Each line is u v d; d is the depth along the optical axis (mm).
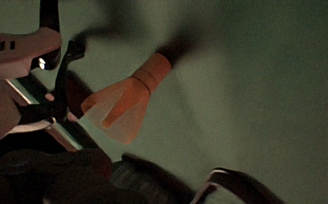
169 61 314
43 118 331
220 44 251
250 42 231
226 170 444
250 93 279
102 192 69
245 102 294
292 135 292
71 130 764
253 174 410
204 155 456
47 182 81
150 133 516
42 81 649
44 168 83
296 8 188
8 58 194
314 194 357
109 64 399
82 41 392
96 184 74
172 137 473
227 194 534
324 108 240
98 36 358
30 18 429
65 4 344
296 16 192
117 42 344
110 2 293
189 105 362
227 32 236
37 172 83
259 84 262
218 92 307
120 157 788
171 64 316
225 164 437
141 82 287
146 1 262
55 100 342
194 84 320
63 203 69
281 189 397
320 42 197
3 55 193
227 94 301
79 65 461
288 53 219
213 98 321
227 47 249
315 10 182
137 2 270
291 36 206
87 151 96
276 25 206
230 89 291
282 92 254
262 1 198
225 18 227
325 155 287
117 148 731
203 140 416
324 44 196
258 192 442
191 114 377
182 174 594
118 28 320
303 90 238
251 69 253
